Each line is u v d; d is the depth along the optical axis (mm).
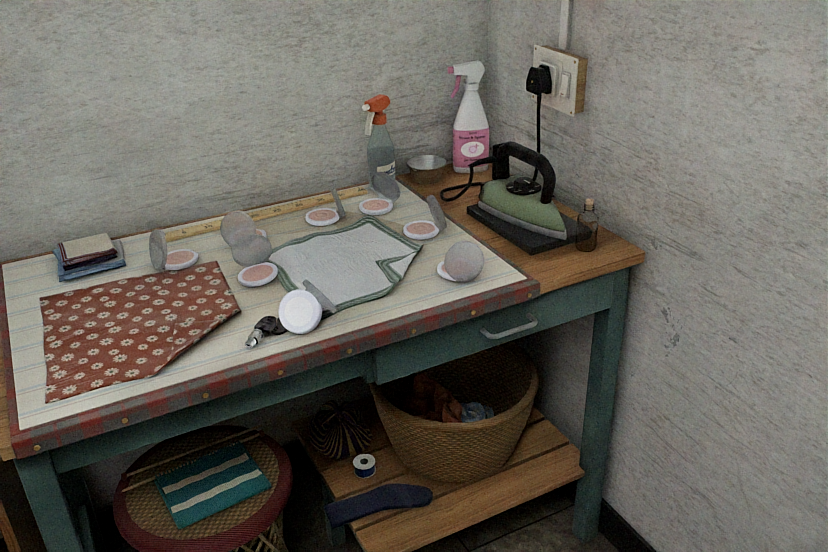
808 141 1133
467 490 1738
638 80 1414
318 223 1587
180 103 1557
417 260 1452
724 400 1421
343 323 1269
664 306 1504
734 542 1492
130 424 1108
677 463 1587
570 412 1910
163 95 1535
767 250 1249
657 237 1473
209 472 1546
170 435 1201
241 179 1688
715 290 1372
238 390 1169
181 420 1199
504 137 1867
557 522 1936
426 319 1284
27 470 1100
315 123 1712
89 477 1830
